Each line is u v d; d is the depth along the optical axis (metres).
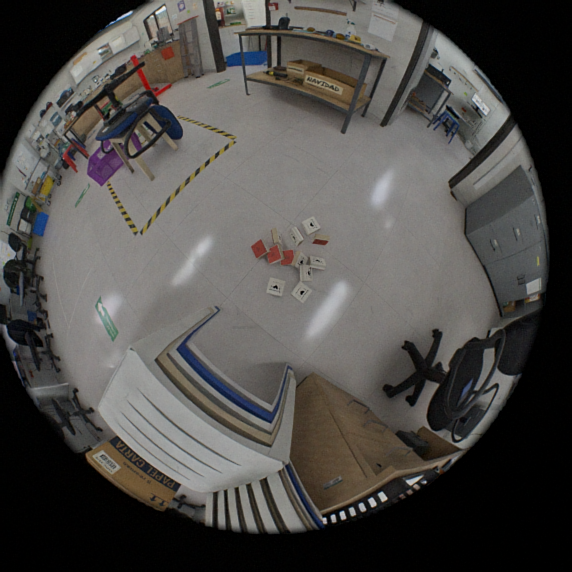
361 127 1.178
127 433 0.157
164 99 1.486
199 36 0.909
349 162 1.056
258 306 0.842
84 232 0.993
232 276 0.880
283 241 0.920
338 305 0.832
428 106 1.363
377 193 0.992
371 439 0.231
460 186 0.909
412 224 0.935
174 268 0.896
